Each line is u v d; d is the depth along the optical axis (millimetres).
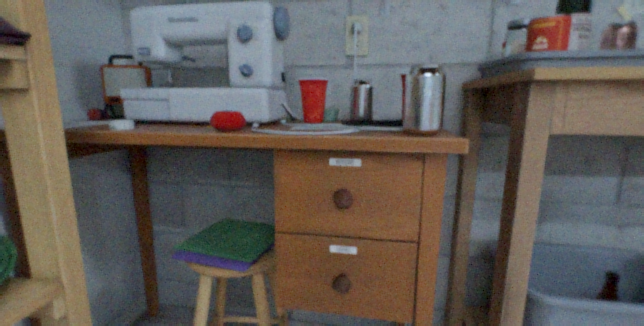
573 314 677
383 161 570
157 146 1103
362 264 614
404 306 615
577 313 675
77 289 547
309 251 628
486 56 940
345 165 583
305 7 997
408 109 550
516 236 598
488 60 939
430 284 608
